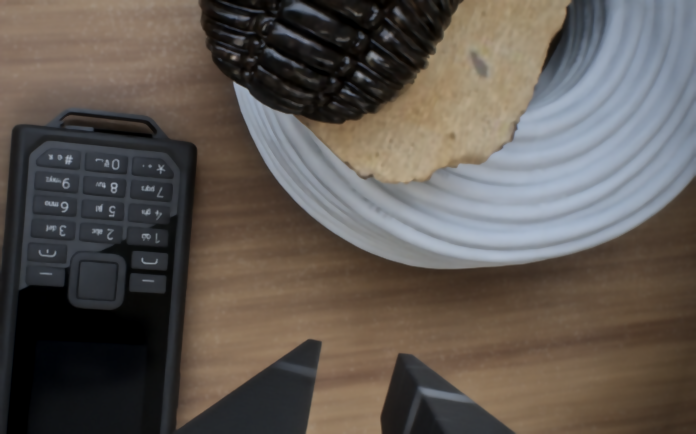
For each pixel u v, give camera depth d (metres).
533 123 0.281
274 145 0.288
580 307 0.346
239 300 0.319
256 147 0.320
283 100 0.218
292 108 0.219
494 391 0.340
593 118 0.287
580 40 0.305
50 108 0.305
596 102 0.284
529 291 0.342
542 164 0.280
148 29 0.311
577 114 0.282
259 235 0.320
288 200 0.322
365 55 0.212
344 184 0.273
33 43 0.304
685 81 0.288
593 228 0.285
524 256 0.284
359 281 0.328
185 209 0.300
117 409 0.297
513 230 0.283
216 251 0.317
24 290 0.291
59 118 0.294
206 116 0.316
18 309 0.290
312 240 0.324
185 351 0.316
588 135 0.283
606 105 0.288
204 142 0.316
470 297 0.337
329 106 0.219
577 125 0.286
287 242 0.323
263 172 0.320
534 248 0.284
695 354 0.356
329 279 0.326
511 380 0.341
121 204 0.296
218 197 0.317
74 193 0.293
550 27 0.244
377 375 0.330
